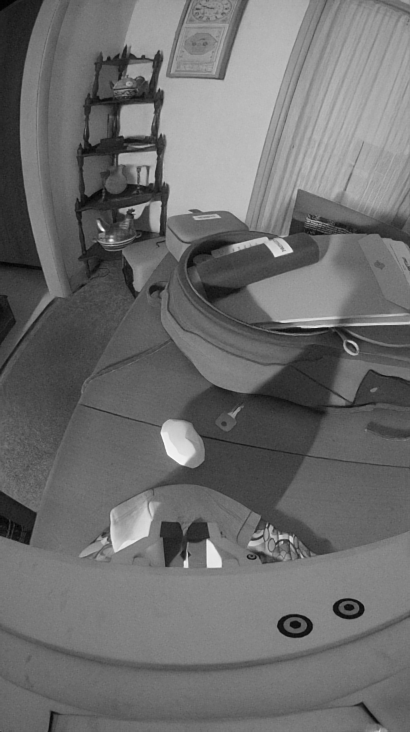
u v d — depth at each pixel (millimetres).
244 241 512
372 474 350
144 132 1086
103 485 267
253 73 798
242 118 1022
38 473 816
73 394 1053
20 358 1067
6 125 537
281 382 356
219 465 317
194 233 478
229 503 287
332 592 56
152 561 85
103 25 327
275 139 1097
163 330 418
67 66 418
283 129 1055
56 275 1223
